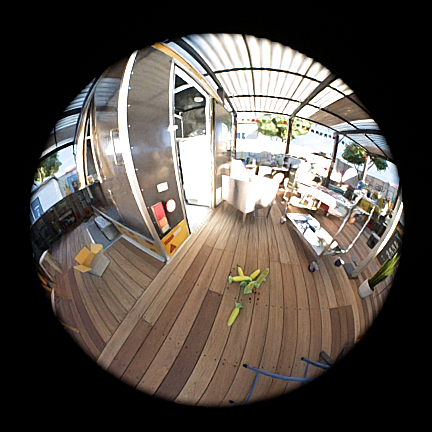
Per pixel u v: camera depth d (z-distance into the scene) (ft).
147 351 0.929
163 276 2.792
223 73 2.605
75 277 1.630
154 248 3.187
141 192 1.972
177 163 2.859
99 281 2.059
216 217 5.884
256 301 2.189
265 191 4.242
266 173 10.157
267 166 10.700
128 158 1.434
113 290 2.008
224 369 0.814
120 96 0.596
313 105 3.192
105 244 3.638
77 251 2.745
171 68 0.857
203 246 3.968
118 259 3.069
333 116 2.954
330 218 5.806
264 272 2.503
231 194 4.945
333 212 5.514
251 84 3.448
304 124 13.844
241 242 4.142
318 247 3.030
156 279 2.673
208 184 5.871
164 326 1.589
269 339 1.307
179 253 3.634
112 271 2.563
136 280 2.520
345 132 3.444
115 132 1.113
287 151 8.958
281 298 2.142
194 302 2.214
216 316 1.924
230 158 6.686
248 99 5.592
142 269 2.901
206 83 2.396
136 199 1.949
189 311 2.003
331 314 1.204
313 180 9.333
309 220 4.596
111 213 3.515
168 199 2.889
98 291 1.751
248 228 4.958
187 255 3.571
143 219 2.333
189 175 5.999
